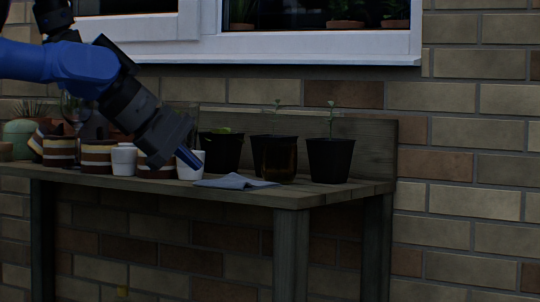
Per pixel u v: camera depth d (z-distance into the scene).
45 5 2.090
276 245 1.753
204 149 2.152
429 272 2.027
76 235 2.656
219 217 2.354
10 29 2.789
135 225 2.520
